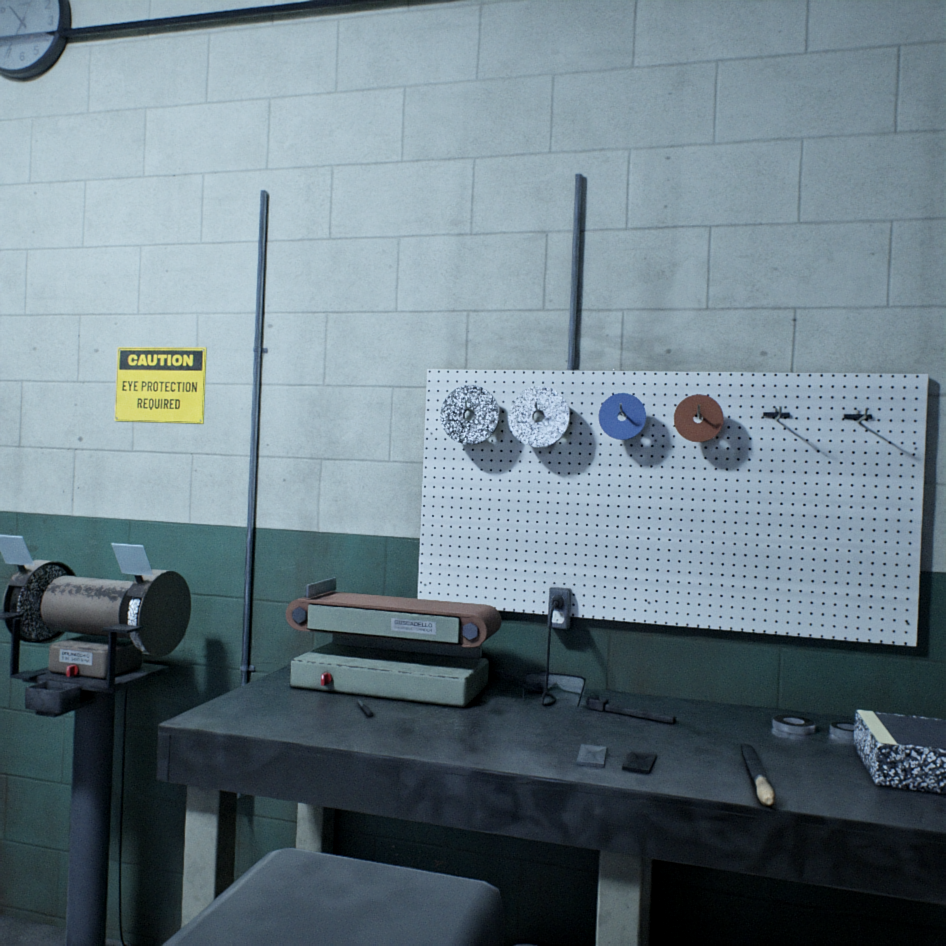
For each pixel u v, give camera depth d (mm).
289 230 2348
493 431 2097
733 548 2008
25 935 2486
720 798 1420
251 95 2382
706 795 1431
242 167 2388
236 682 2382
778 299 2009
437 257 2234
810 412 1965
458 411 2117
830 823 1360
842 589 1944
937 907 1910
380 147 2278
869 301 1956
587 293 2128
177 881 2428
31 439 2572
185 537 2429
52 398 2553
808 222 1992
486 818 1511
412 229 2253
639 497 2067
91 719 2195
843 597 1943
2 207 2606
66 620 2186
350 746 1604
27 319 2579
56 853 2538
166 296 2451
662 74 2083
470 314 2209
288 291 2348
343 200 2306
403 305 2258
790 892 1993
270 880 244
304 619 2021
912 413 1908
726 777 1521
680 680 2062
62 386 2544
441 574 2199
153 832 2450
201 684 2412
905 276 1936
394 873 251
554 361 2149
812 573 1961
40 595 2260
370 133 2286
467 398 2113
